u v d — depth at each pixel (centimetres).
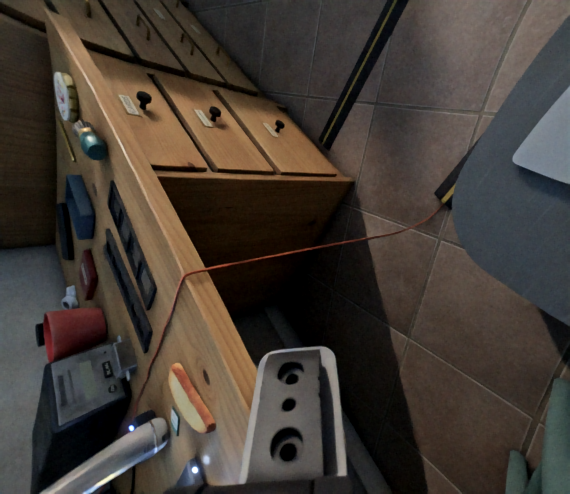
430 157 89.6
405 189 95.6
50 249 115.2
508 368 81.7
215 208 77.1
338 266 117.1
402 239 97.9
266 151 90.2
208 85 109.1
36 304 101.5
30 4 83.8
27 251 111.6
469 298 86.1
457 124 84.0
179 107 83.7
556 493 54.2
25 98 85.6
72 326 70.3
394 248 100.1
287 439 6.5
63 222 92.1
